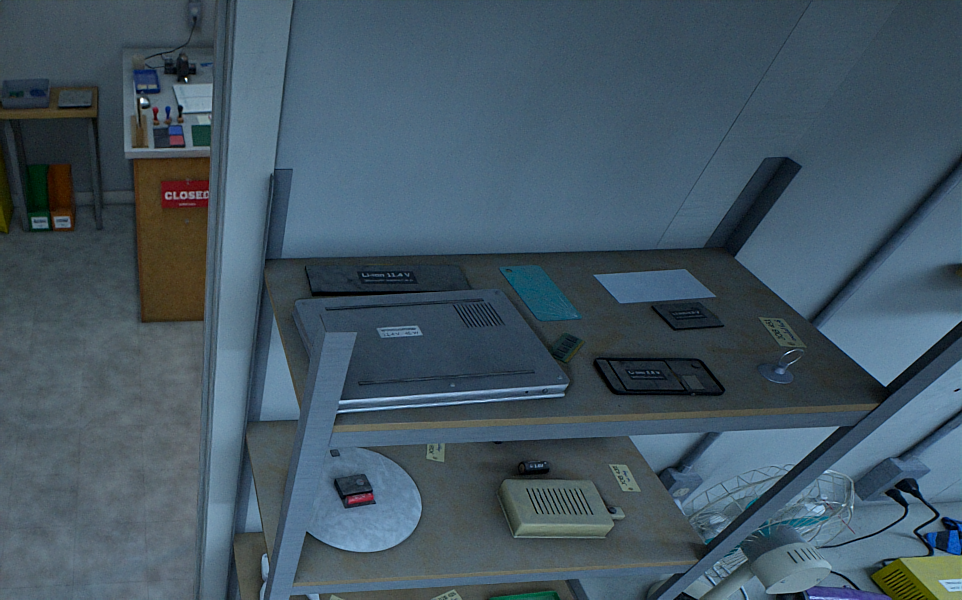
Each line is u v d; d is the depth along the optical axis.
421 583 1.113
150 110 3.271
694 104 0.904
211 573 1.741
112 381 3.395
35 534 2.766
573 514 1.129
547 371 0.833
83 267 4.089
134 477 2.974
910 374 0.828
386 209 0.993
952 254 1.128
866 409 0.841
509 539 1.142
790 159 0.966
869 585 1.563
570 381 0.858
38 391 3.342
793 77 0.887
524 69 0.854
